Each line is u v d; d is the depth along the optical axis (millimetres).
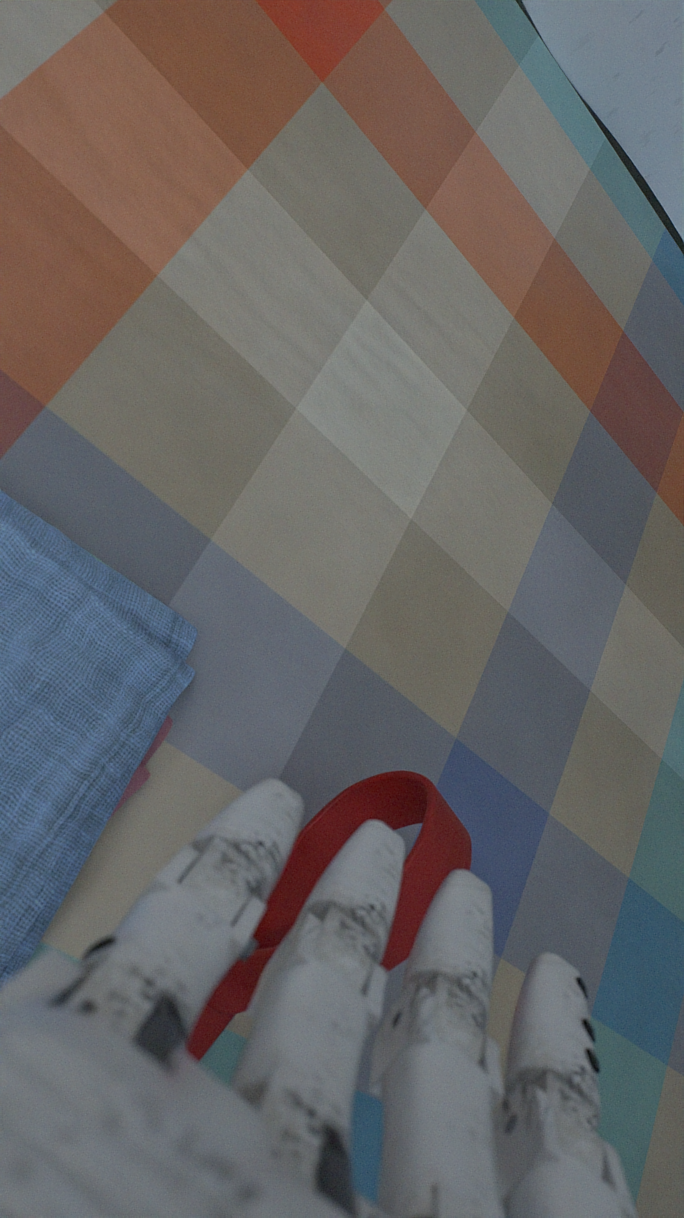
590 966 323
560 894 318
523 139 368
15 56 226
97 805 202
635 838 351
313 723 257
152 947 80
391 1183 80
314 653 261
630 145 417
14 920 186
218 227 260
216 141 264
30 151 225
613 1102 321
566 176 385
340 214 293
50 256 224
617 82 391
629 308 404
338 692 265
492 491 324
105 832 213
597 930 328
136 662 213
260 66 279
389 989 262
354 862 126
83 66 238
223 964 90
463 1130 87
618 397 388
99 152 237
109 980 71
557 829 321
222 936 91
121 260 237
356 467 282
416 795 242
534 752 319
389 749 275
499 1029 289
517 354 345
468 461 317
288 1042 82
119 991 71
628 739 358
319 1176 66
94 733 202
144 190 245
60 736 197
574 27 377
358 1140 248
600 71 389
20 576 196
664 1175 334
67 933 204
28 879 189
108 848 213
